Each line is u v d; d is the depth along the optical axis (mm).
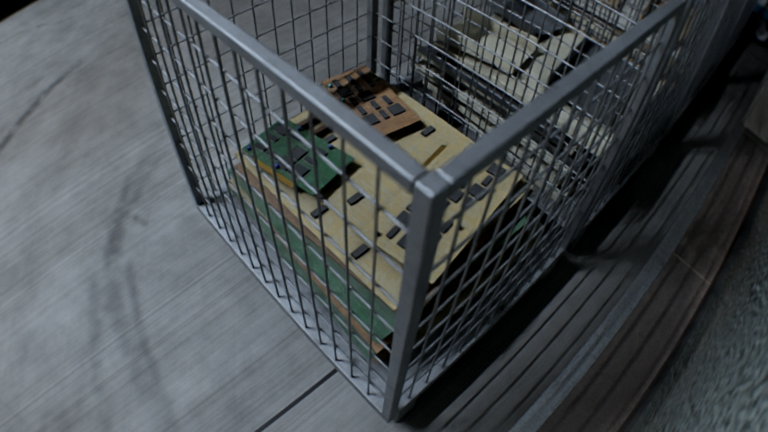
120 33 1384
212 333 837
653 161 1097
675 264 928
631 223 988
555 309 873
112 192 1015
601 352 820
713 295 831
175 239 949
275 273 825
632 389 778
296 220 744
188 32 1368
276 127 804
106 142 1105
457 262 706
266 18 1402
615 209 1009
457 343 704
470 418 759
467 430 747
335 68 1257
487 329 773
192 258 925
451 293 733
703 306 818
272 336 839
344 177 370
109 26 1414
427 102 1074
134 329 834
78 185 1027
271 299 880
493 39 974
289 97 1190
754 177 1083
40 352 793
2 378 754
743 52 1452
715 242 961
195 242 946
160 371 791
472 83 933
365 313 677
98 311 850
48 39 1395
